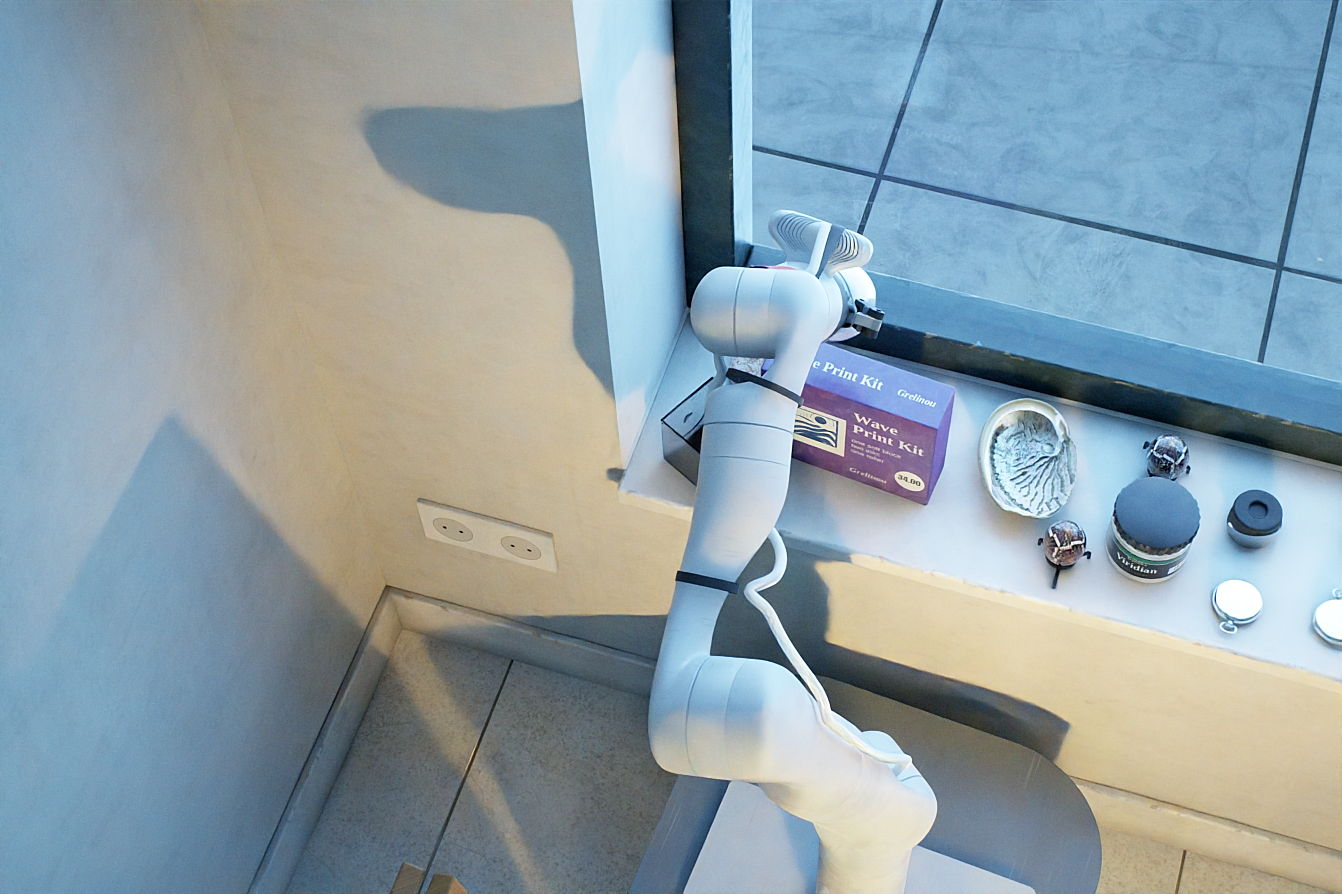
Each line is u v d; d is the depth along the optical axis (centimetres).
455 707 262.2
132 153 168.4
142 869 207.7
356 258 198.1
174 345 184.9
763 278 155.7
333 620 245.1
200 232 184.3
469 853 251.6
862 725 226.9
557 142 172.8
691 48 191.0
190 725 210.5
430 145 178.8
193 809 217.0
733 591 154.7
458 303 199.1
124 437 179.8
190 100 176.0
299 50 173.4
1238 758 227.3
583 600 246.6
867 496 213.5
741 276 156.2
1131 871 248.0
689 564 153.6
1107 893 246.6
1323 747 219.0
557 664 261.9
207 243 186.2
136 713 196.8
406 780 257.0
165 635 198.8
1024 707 233.4
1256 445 215.3
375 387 218.5
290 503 222.1
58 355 164.8
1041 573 208.1
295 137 184.3
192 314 186.9
